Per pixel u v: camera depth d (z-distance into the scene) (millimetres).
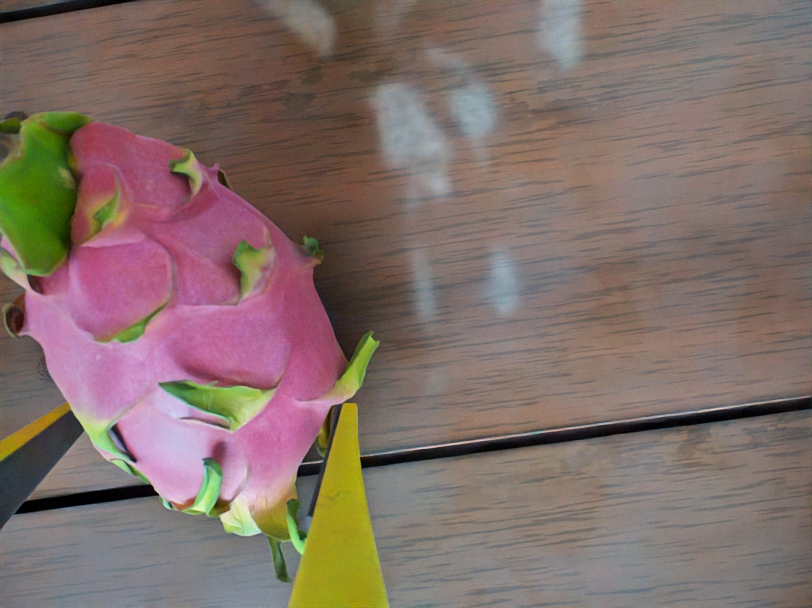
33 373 208
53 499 223
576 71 212
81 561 197
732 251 199
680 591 184
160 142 131
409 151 212
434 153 211
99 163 115
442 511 192
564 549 188
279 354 138
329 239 209
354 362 167
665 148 206
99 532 198
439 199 208
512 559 188
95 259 119
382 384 200
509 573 188
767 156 204
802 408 191
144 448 137
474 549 190
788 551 184
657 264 200
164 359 125
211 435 137
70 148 118
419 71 216
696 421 194
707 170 204
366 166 212
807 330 194
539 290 201
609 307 199
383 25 220
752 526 186
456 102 214
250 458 146
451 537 191
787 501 186
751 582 183
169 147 131
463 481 193
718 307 197
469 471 193
